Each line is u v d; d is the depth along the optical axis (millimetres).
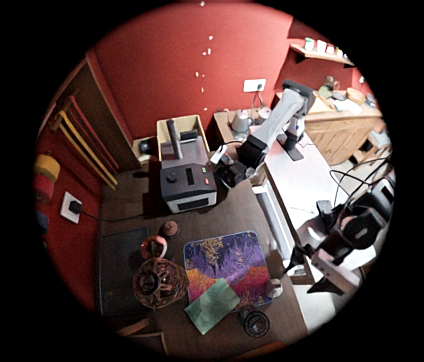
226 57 997
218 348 406
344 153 1720
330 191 697
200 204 628
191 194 547
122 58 846
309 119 1108
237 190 717
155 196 699
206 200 611
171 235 569
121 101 1063
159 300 315
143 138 1345
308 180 730
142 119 1226
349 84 1354
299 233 594
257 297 488
